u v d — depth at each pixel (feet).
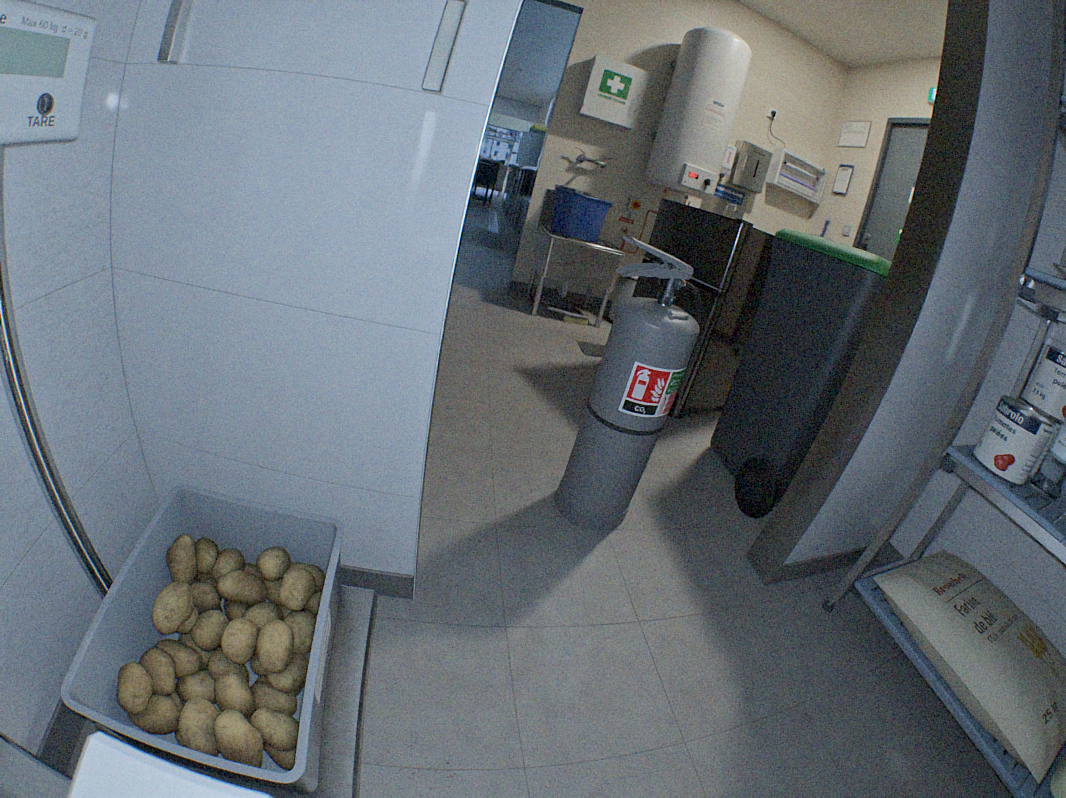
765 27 8.818
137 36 1.026
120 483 1.427
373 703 1.589
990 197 2.281
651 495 4.172
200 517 1.646
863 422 2.704
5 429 0.673
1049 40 1.933
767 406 4.369
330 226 1.567
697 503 4.194
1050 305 1.824
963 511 2.874
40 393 0.891
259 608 1.451
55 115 0.618
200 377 1.628
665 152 8.318
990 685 1.308
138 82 1.108
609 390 3.202
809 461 3.125
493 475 3.868
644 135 9.299
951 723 1.594
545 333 7.895
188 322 1.532
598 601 2.762
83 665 0.563
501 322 7.823
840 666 2.312
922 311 2.447
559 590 2.787
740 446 4.693
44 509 0.830
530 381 5.934
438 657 2.015
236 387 1.690
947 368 2.767
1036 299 1.935
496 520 3.323
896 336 2.565
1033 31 1.873
